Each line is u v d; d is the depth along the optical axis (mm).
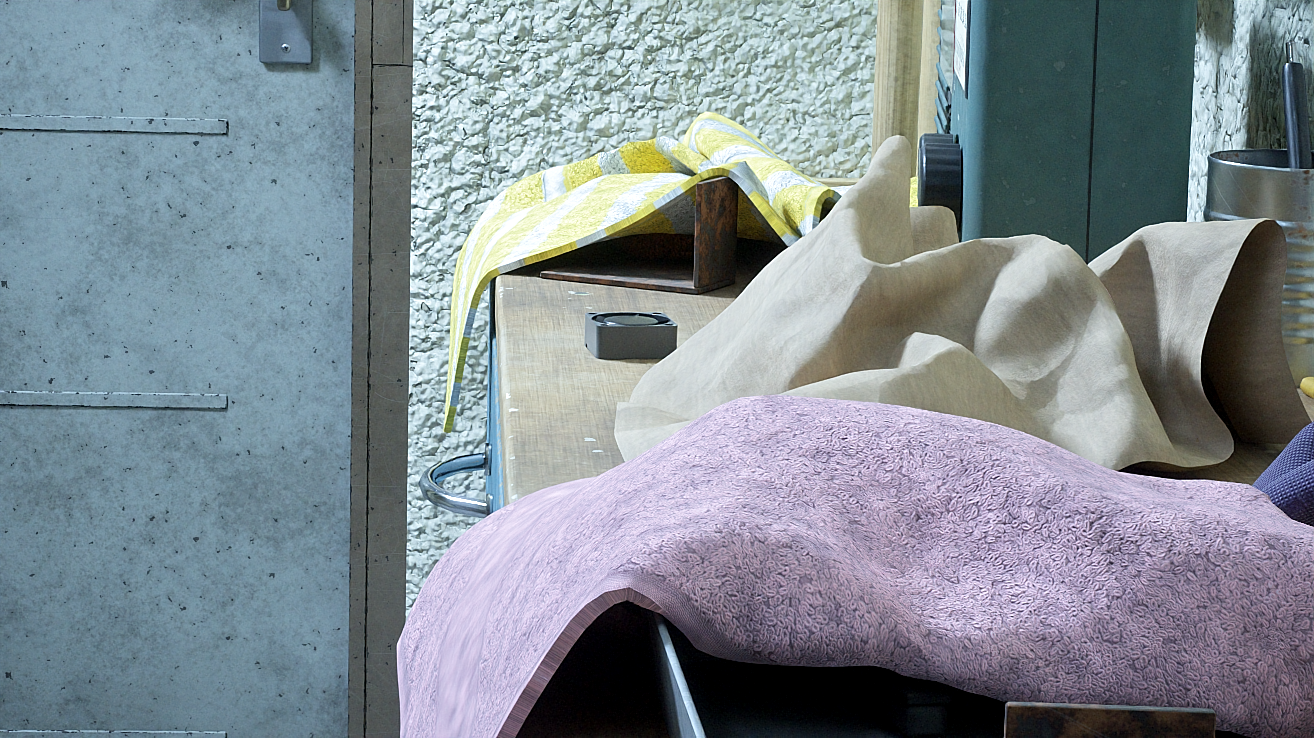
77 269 2487
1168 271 1105
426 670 895
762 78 2297
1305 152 1255
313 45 2464
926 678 736
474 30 2278
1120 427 1034
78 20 2450
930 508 769
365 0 2431
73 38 2452
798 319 1109
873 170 1154
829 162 2310
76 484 2519
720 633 725
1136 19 1319
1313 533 754
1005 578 750
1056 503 757
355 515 2507
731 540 731
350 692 2534
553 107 2292
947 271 1111
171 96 2465
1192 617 731
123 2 2449
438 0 2272
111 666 2549
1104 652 731
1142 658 729
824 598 727
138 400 2507
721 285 1420
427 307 2314
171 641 2548
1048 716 602
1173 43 1320
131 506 2525
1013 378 1068
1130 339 1120
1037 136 1330
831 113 2303
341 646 2557
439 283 2313
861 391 1007
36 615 2537
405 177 2459
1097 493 761
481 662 808
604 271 1439
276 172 2481
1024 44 1323
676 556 724
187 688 2556
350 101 2474
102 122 2464
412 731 882
